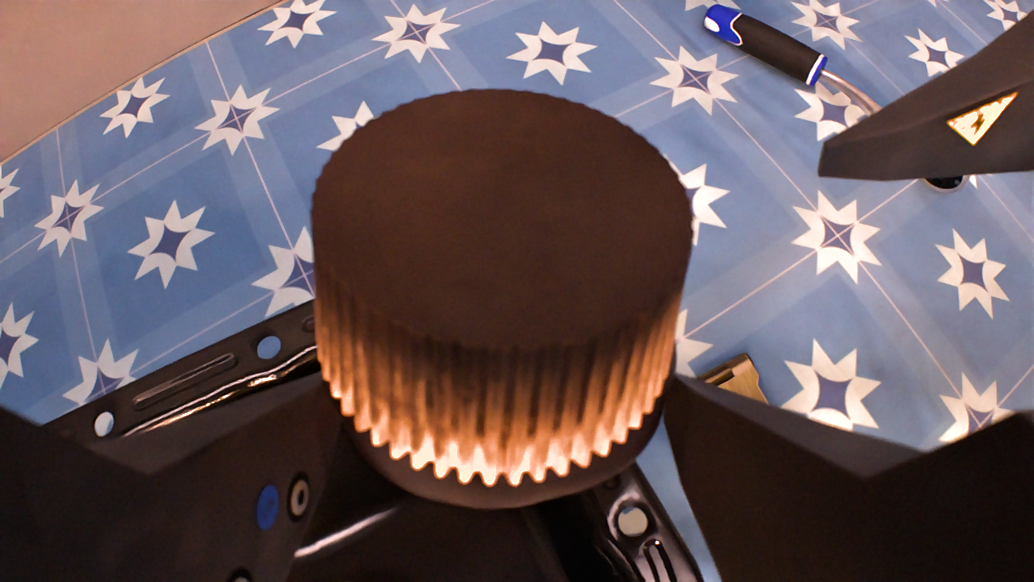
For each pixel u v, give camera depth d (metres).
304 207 0.282
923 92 0.095
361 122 0.302
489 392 0.072
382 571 0.213
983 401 0.231
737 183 0.281
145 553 0.053
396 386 0.076
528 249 0.076
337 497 0.219
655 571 0.161
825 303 0.254
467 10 0.335
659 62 0.314
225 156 0.297
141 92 0.322
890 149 0.101
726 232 0.270
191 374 0.186
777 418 0.081
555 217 0.080
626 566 0.162
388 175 0.084
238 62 0.326
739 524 0.082
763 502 0.076
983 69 0.090
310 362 0.192
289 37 0.332
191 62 0.330
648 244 0.078
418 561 0.214
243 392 0.186
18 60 0.269
